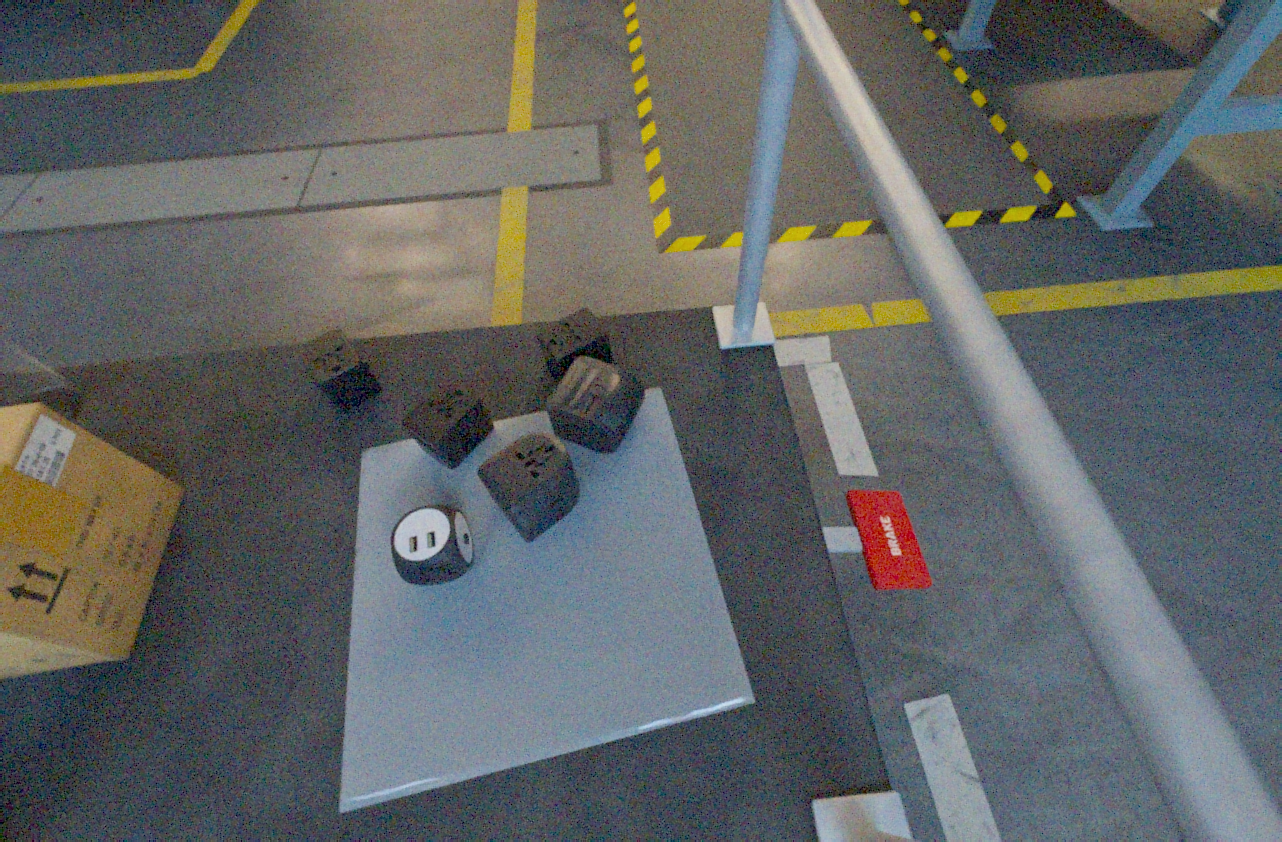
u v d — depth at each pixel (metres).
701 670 0.417
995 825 0.519
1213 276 0.883
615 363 0.579
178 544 0.488
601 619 0.439
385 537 0.484
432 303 0.919
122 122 1.271
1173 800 0.121
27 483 0.380
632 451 0.521
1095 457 0.721
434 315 0.904
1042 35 1.325
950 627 0.616
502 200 1.059
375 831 0.371
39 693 0.426
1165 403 0.761
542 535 0.479
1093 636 0.139
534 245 0.987
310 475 0.521
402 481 0.513
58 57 1.464
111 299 0.954
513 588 0.455
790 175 1.060
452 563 0.432
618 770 0.384
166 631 0.448
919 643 0.608
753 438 0.524
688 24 1.416
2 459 0.372
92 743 0.406
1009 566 0.649
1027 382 0.173
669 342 0.591
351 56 1.403
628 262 0.954
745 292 0.542
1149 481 0.700
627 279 0.932
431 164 1.131
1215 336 0.819
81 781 0.393
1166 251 0.918
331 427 0.549
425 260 0.977
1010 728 0.562
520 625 0.439
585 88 1.274
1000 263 0.918
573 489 0.473
